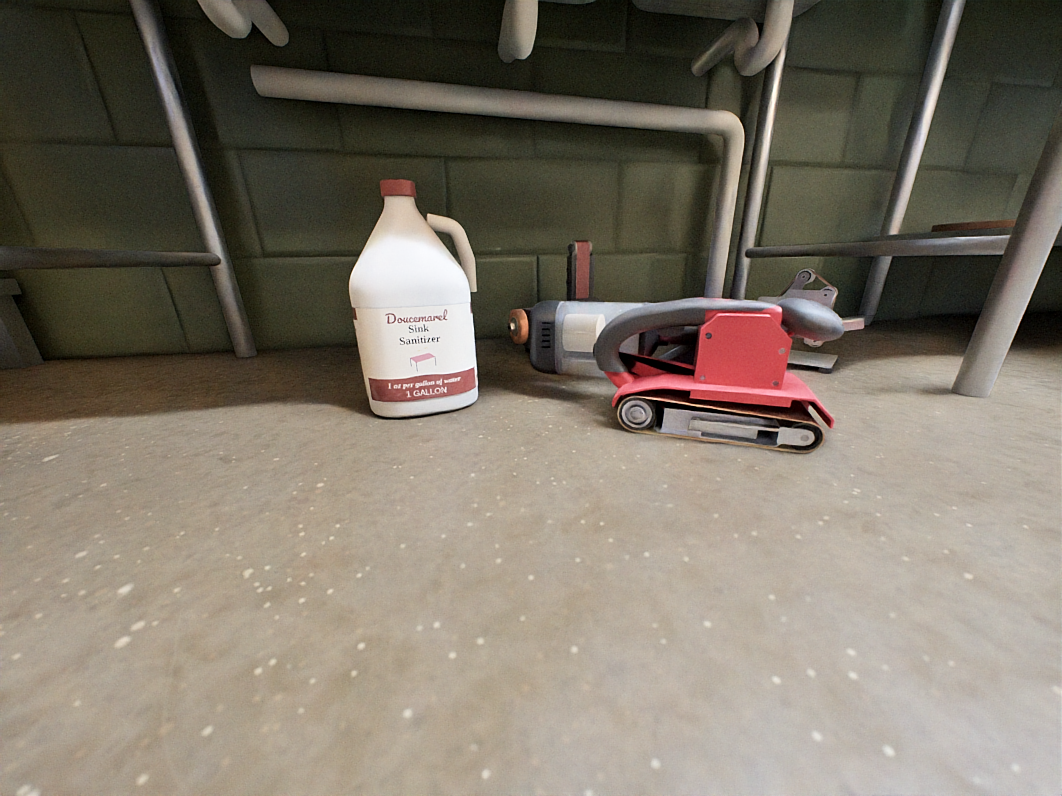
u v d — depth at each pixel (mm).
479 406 535
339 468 379
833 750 157
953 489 330
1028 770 150
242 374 709
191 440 444
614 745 160
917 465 369
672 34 837
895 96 970
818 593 230
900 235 992
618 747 159
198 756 158
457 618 218
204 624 216
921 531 281
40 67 680
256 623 217
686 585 237
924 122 936
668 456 393
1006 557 256
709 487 339
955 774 149
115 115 720
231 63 724
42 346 822
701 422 418
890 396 550
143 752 160
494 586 239
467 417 498
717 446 412
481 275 935
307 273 866
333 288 886
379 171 825
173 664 195
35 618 222
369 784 149
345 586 240
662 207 959
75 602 232
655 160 921
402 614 221
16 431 476
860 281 1135
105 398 590
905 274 1155
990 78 999
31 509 322
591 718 169
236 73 730
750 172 919
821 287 1119
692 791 146
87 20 672
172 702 178
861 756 155
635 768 153
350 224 849
